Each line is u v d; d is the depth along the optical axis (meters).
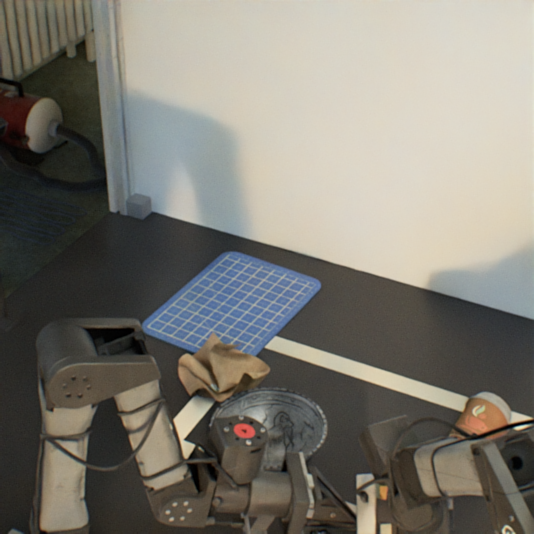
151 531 1.582
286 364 1.892
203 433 1.750
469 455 1.126
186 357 1.833
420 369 1.881
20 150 4.013
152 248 2.188
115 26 2.089
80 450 1.284
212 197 2.208
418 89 1.875
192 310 2.013
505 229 1.932
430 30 1.812
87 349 1.225
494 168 1.883
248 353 1.911
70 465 1.288
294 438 1.716
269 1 1.925
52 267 2.133
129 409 1.273
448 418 1.780
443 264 2.029
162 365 1.889
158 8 2.041
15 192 3.766
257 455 1.378
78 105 4.316
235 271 2.117
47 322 1.988
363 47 1.884
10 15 4.085
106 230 2.242
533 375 1.869
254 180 2.137
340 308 2.025
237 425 1.393
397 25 1.835
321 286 2.082
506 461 1.091
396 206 2.014
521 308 1.998
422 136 1.917
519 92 1.793
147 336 1.955
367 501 1.400
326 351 1.921
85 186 3.742
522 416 1.784
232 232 2.229
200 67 2.064
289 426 1.732
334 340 1.947
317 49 1.928
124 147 2.230
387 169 1.984
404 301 2.043
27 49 4.220
